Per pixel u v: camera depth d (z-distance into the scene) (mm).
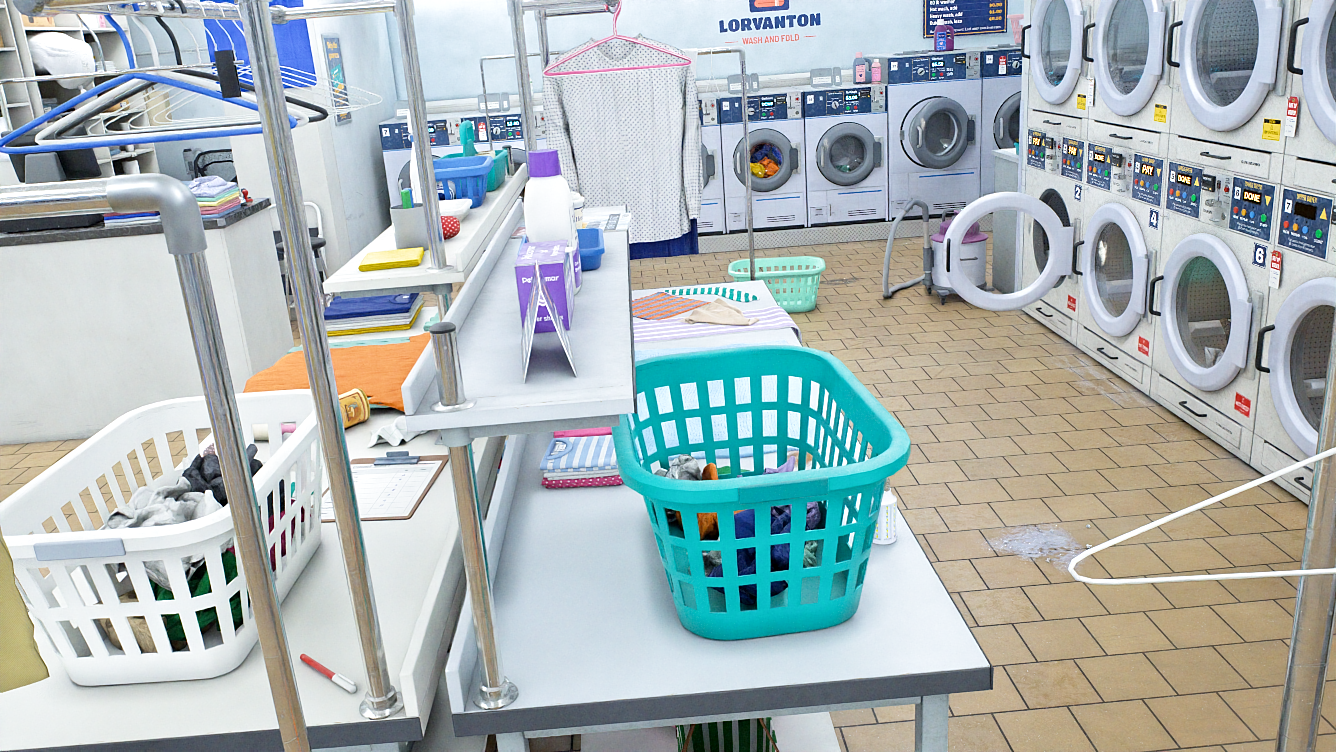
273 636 857
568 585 1736
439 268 2122
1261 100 3714
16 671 914
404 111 8353
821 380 1890
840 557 1718
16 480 4814
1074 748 2569
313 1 7181
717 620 1525
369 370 2902
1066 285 5600
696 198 3366
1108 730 2623
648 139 3305
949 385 5138
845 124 8290
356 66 8216
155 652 1590
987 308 5603
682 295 3582
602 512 1993
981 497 3935
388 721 1419
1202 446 4228
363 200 8107
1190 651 2913
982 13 9586
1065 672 2866
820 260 6721
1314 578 611
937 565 3475
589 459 2114
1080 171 5298
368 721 1421
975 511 3829
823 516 1828
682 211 3389
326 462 1322
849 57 9674
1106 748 2560
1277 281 3710
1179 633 3000
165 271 5063
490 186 3202
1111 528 3629
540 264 1577
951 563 3481
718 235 8552
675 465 1870
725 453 2211
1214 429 4228
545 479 2118
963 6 9559
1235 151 3919
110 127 8829
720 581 1486
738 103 8240
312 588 1788
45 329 5125
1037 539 3591
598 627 1605
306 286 1249
